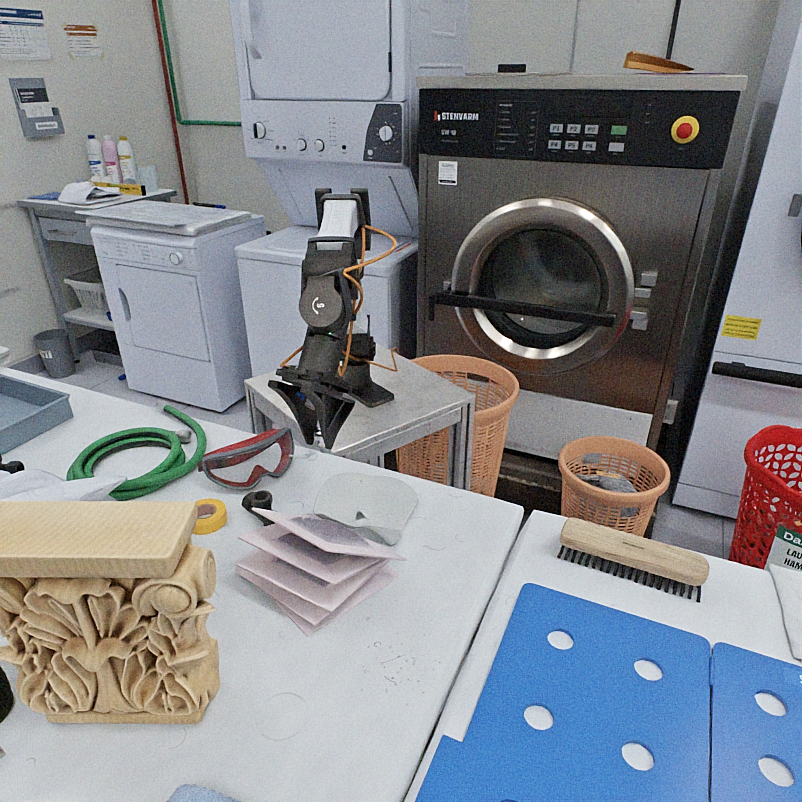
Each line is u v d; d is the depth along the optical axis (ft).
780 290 5.929
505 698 2.166
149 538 1.718
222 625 2.486
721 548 6.880
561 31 9.317
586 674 2.250
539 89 5.708
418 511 3.126
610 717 2.100
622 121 5.536
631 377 6.577
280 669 2.301
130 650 1.912
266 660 2.337
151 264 8.777
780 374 6.081
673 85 5.244
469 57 10.026
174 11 11.902
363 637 2.432
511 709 2.129
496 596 2.624
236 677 2.274
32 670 1.965
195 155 13.189
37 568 1.679
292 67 7.123
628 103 5.450
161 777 1.950
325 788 1.918
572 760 1.970
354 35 6.663
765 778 1.913
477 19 9.730
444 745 2.020
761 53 8.427
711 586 2.661
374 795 1.899
